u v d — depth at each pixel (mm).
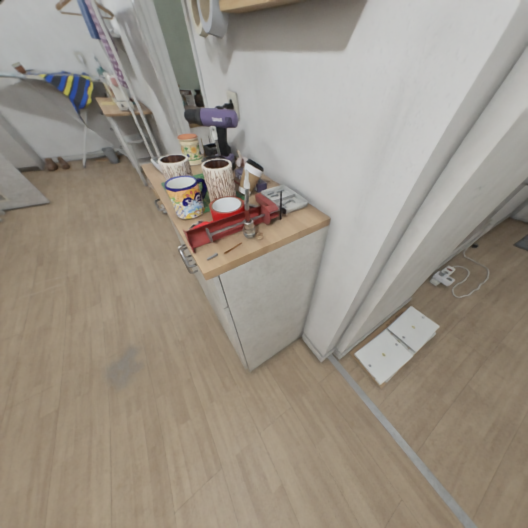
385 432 956
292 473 865
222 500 820
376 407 1018
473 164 391
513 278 1601
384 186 444
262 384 1089
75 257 1762
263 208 564
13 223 2082
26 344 1253
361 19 369
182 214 601
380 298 722
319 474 864
